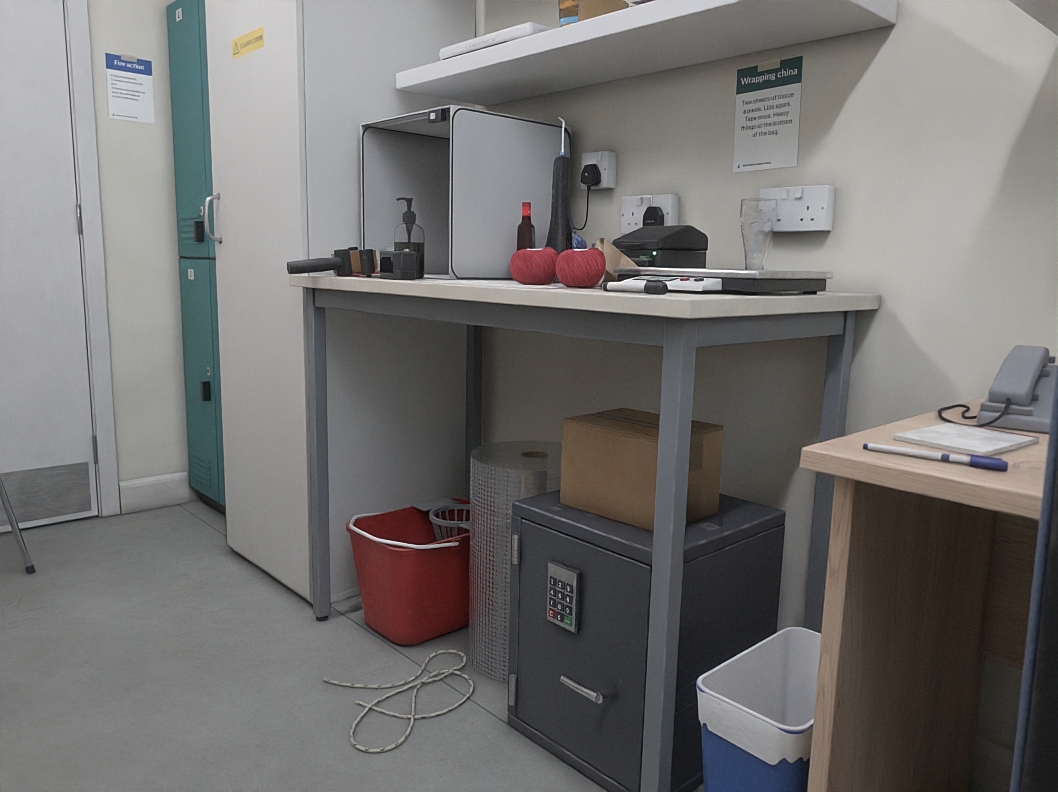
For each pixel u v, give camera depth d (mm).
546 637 1517
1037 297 1300
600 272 1386
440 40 2182
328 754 1522
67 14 2573
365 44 2032
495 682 1796
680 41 1558
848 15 1375
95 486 2831
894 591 1051
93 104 2651
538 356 2193
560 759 1523
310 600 2185
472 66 1827
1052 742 610
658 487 1190
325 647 1938
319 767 1483
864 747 1054
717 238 1735
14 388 2622
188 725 1605
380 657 1896
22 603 2141
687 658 1367
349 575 2218
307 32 1924
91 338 2743
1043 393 1088
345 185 2047
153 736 1566
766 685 1322
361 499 2211
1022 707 651
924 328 1434
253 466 2335
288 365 2105
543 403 2195
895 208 1452
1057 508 580
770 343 1664
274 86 2015
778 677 1348
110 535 2670
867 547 972
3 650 1888
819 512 1546
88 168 2666
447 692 1750
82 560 2449
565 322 1309
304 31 1918
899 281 1459
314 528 2038
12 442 2639
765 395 1684
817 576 1562
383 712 1660
